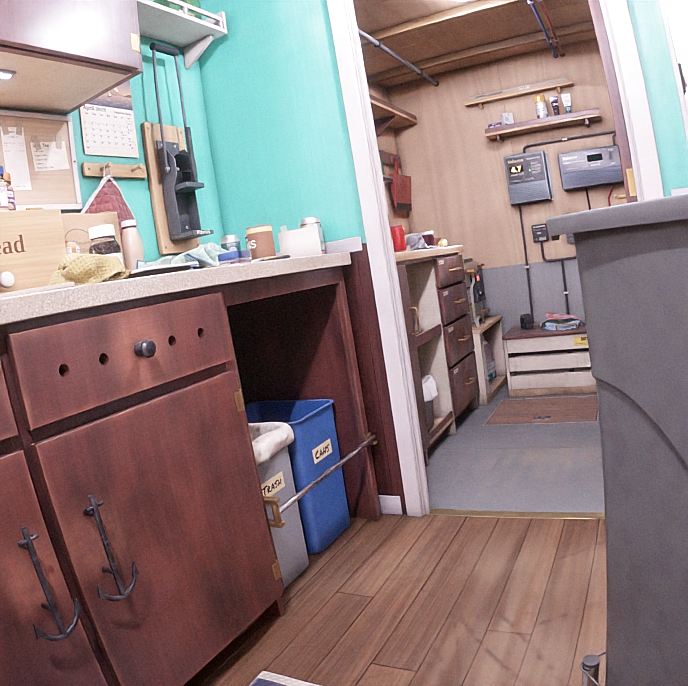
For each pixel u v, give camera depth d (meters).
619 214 0.499
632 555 0.603
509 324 3.423
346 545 1.713
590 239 0.579
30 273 1.016
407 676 1.068
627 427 0.584
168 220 1.703
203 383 1.143
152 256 1.670
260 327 1.918
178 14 1.548
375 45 2.524
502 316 3.434
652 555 0.562
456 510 1.827
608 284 0.564
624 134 1.390
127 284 0.969
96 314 0.938
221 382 1.193
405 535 1.718
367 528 1.810
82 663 0.798
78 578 0.825
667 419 0.504
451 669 1.066
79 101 1.316
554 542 1.501
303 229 1.605
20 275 0.995
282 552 1.503
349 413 1.824
